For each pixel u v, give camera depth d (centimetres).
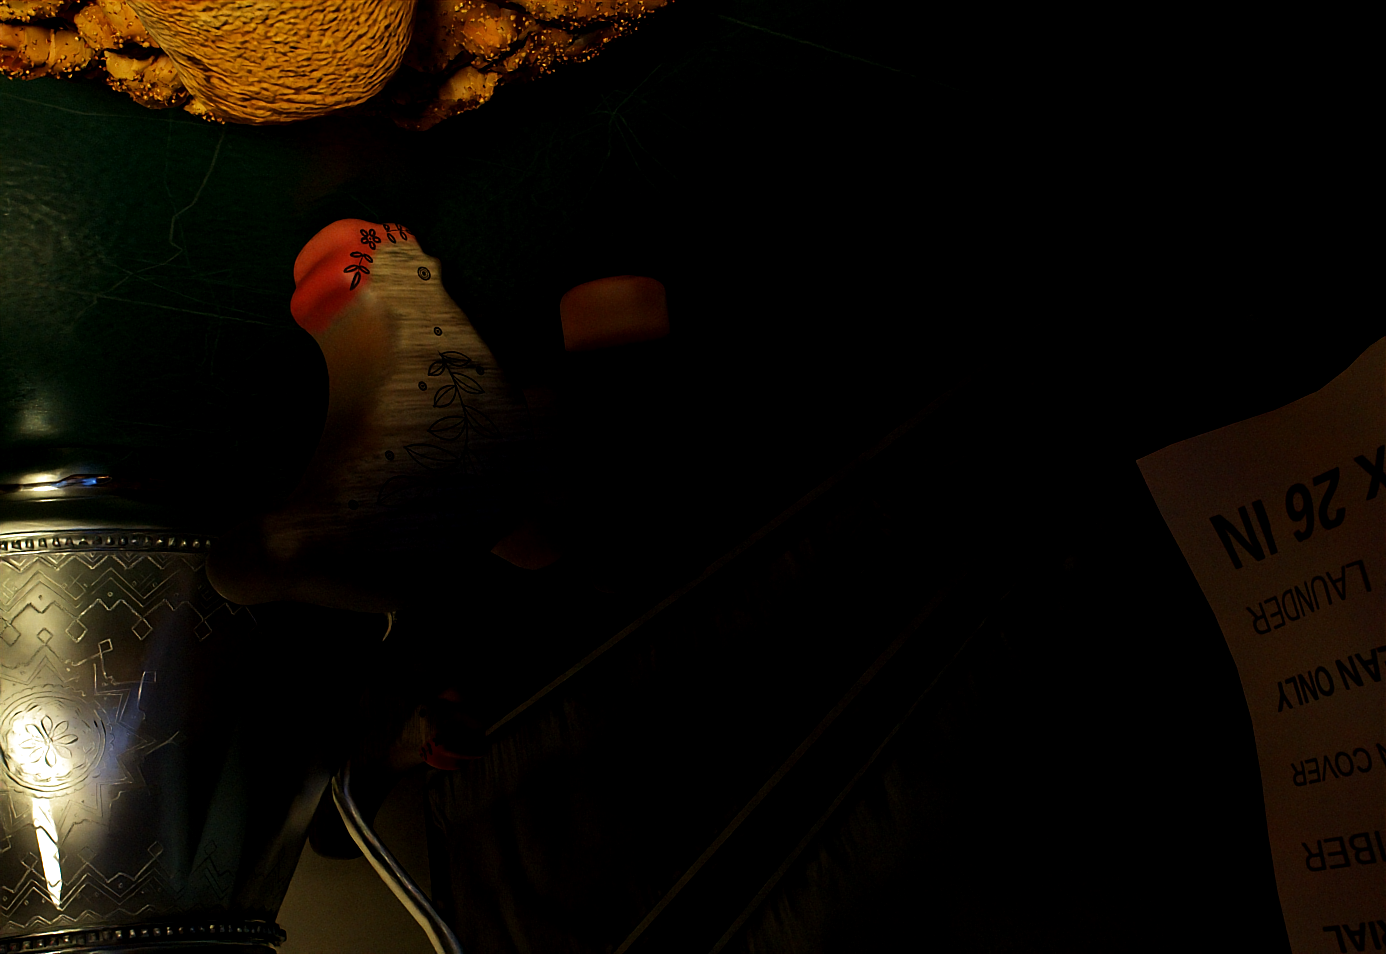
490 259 30.0
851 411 39.6
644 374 29.8
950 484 37.9
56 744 31.9
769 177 28.6
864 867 42.6
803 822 47.6
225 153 25.5
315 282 27.2
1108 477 34.2
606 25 21.2
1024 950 36.7
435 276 27.9
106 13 18.6
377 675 53.2
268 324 31.1
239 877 34.3
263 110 17.7
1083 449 34.2
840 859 43.7
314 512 24.9
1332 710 20.2
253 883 34.7
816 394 38.3
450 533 26.4
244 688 33.8
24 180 25.4
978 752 38.1
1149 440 33.1
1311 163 31.1
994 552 37.0
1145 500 33.1
